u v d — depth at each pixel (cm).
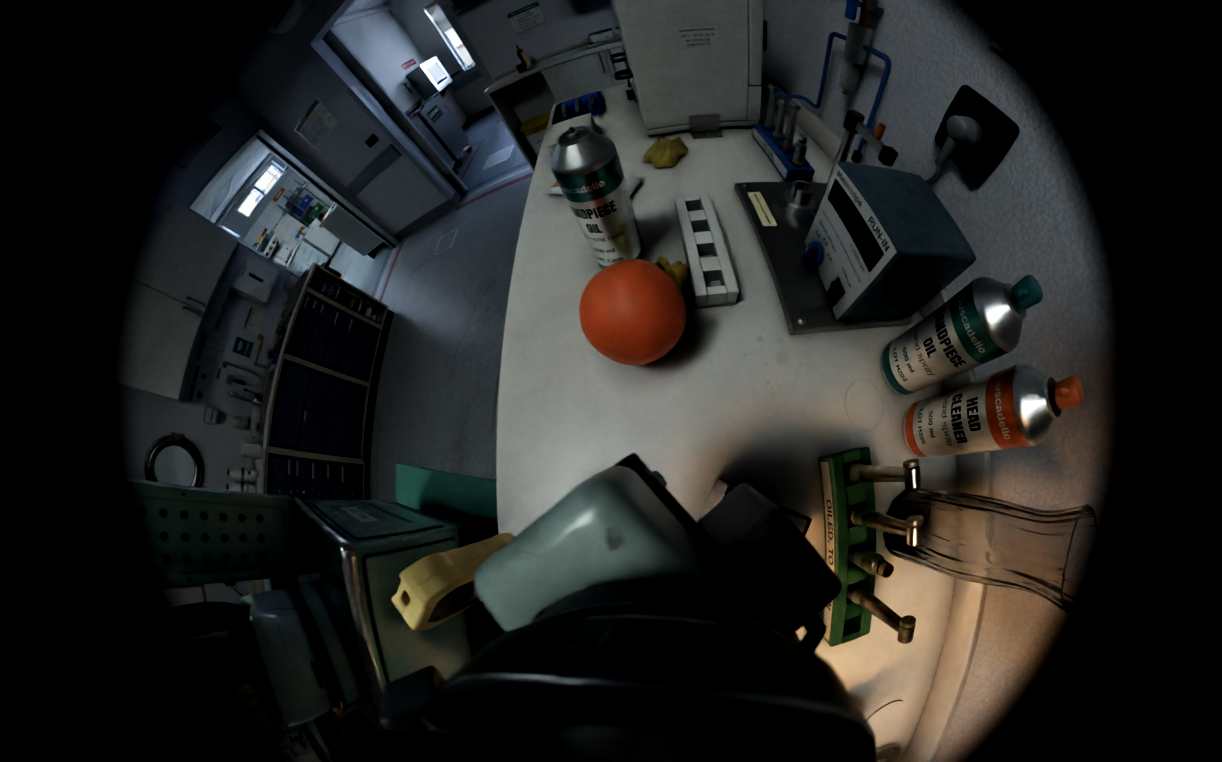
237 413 75.5
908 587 15.5
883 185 14.3
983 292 8.4
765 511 5.1
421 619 10.9
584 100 56.7
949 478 17.2
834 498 19.8
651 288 20.2
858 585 16.0
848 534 18.3
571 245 38.8
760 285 29.9
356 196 164.8
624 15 19.0
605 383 31.5
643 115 37.8
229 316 68.2
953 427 13.2
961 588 11.1
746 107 33.6
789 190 29.1
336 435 132.2
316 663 7.4
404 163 155.4
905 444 20.6
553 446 31.1
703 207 31.5
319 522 15.9
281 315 112.8
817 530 21.6
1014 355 9.4
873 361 24.0
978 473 13.3
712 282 30.7
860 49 11.1
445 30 153.4
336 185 141.5
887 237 13.8
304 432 107.3
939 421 15.1
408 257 218.7
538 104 139.1
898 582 16.3
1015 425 6.5
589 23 82.5
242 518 10.7
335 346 136.8
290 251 274.7
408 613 11.0
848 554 17.9
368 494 152.5
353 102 82.4
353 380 151.9
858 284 19.5
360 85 77.0
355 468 143.0
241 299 76.5
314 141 90.6
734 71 26.9
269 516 14.4
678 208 32.3
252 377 89.6
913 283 16.0
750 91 30.1
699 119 37.6
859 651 15.0
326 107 72.2
